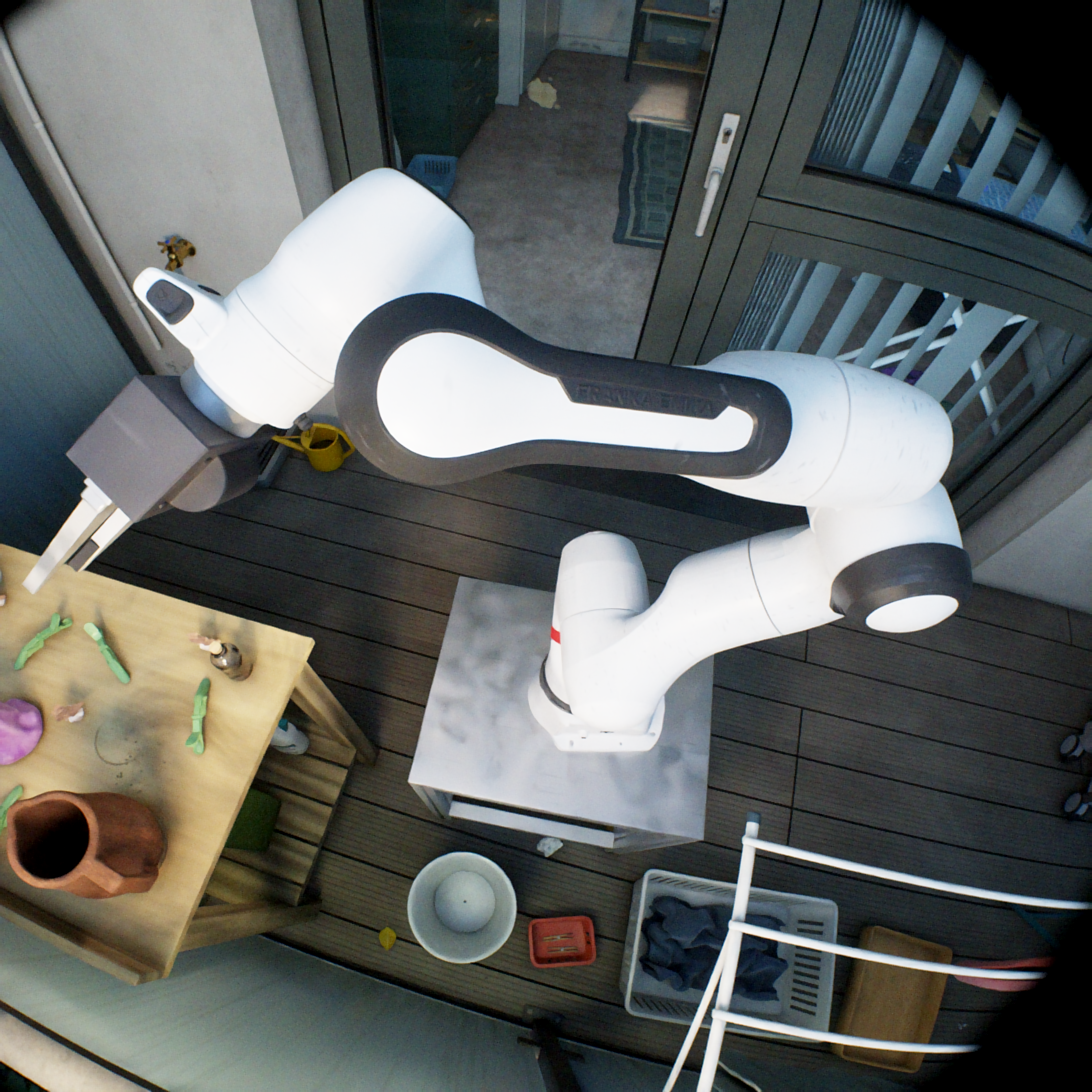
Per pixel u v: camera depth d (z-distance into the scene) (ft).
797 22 3.057
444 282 1.247
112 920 2.399
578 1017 4.417
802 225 4.152
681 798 3.154
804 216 4.091
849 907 4.704
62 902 2.429
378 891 4.909
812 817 5.077
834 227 4.083
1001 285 3.976
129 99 4.121
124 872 2.223
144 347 6.855
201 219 5.008
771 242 4.360
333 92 4.270
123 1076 1.538
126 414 1.180
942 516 1.482
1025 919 4.261
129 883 2.058
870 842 4.946
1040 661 5.656
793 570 1.892
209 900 4.878
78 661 2.975
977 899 4.639
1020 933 4.445
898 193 3.768
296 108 4.180
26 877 1.972
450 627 3.656
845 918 4.664
